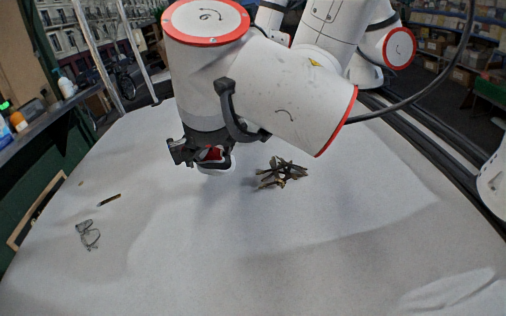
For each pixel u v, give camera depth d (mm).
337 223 356
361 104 678
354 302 247
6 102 830
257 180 492
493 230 247
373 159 461
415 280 242
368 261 288
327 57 214
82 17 882
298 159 521
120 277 342
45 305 288
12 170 708
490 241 236
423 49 2703
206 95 206
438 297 212
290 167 482
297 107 173
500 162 233
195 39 159
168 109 1071
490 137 1353
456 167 339
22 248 436
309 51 208
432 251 266
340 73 234
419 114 519
